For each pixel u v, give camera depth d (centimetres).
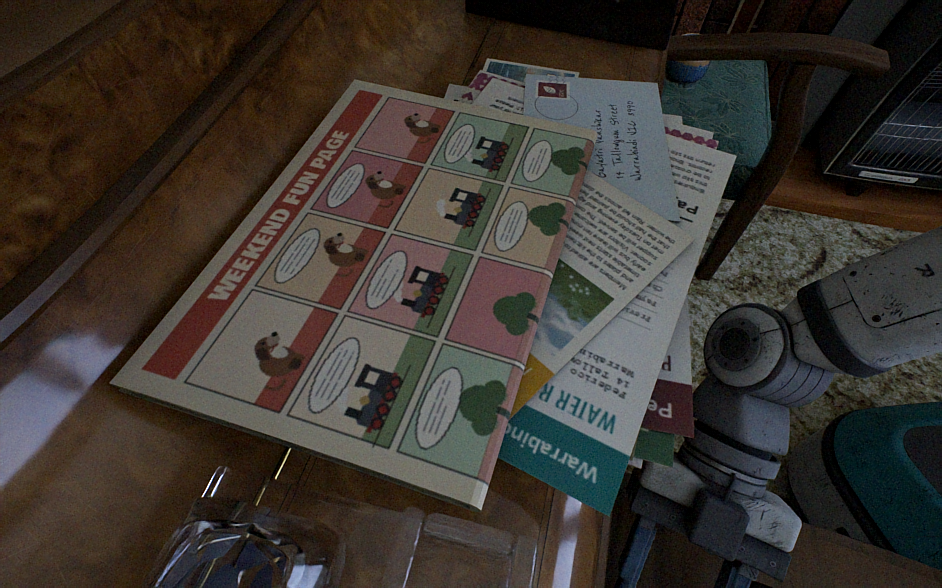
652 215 38.7
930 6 123.1
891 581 50.1
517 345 30.8
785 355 39.3
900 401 119.8
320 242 35.4
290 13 42.7
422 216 36.7
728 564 43.5
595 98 46.7
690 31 144.0
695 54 93.5
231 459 31.3
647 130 44.4
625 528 51.1
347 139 41.5
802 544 51.0
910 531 83.3
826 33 137.5
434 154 40.5
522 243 35.4
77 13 25.7
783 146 103.2
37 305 27.3
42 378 28.4
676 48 93.7
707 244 144.0
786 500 106.7
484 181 38.8
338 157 40.3
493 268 34.1
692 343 126.3
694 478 42.2
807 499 98.2
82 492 28.7
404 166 39.7
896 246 36.2
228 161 38.2
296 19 42.9
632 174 41.4
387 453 27.1
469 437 27.6
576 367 31.9
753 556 41.3
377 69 51.2
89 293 30.2
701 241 38.1
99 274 30.7
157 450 30.8
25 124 26.4
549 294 34.6
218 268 34.2
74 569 27.6
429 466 26.8
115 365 30.9
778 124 100.2
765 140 117.5
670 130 45.3
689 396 33.1
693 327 128.9
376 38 52.5
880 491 86.1
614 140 43.6
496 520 29.8
